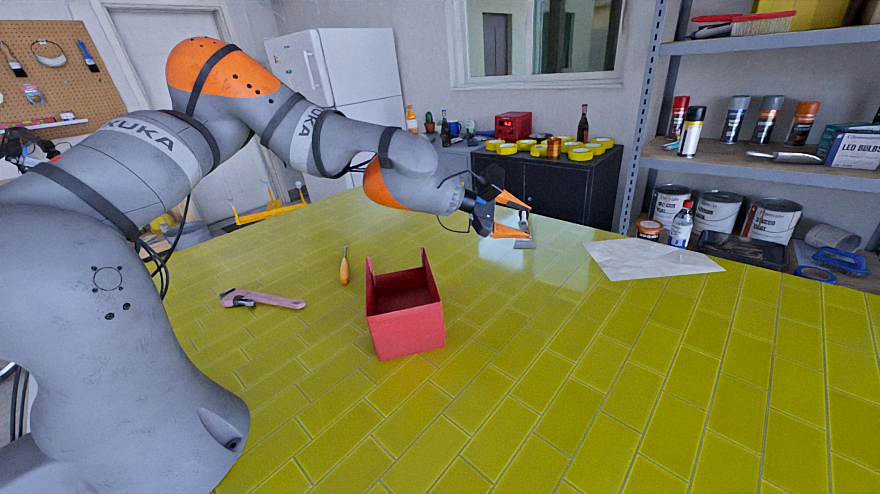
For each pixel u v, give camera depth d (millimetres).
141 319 420
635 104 1807
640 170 1922
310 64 2321
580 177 1696
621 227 1659
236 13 3381
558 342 716
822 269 1339
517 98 2225
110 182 464
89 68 2715
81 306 362
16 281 330
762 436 516
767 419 538
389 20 2649
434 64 2542
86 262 370
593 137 2015
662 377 620
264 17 3568
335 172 690
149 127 501
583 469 497
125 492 452
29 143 2258
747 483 464
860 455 482
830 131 1245
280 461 546
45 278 343
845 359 620
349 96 2492
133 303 408
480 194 683
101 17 2717
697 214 1680
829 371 602
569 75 2027
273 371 713
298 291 966
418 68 2656
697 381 607
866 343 647
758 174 1250
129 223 499
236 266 1127
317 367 712
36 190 421
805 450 494
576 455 515
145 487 461
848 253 1317
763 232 1512
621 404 581
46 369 365
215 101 602
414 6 2450
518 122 2073
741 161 1325
